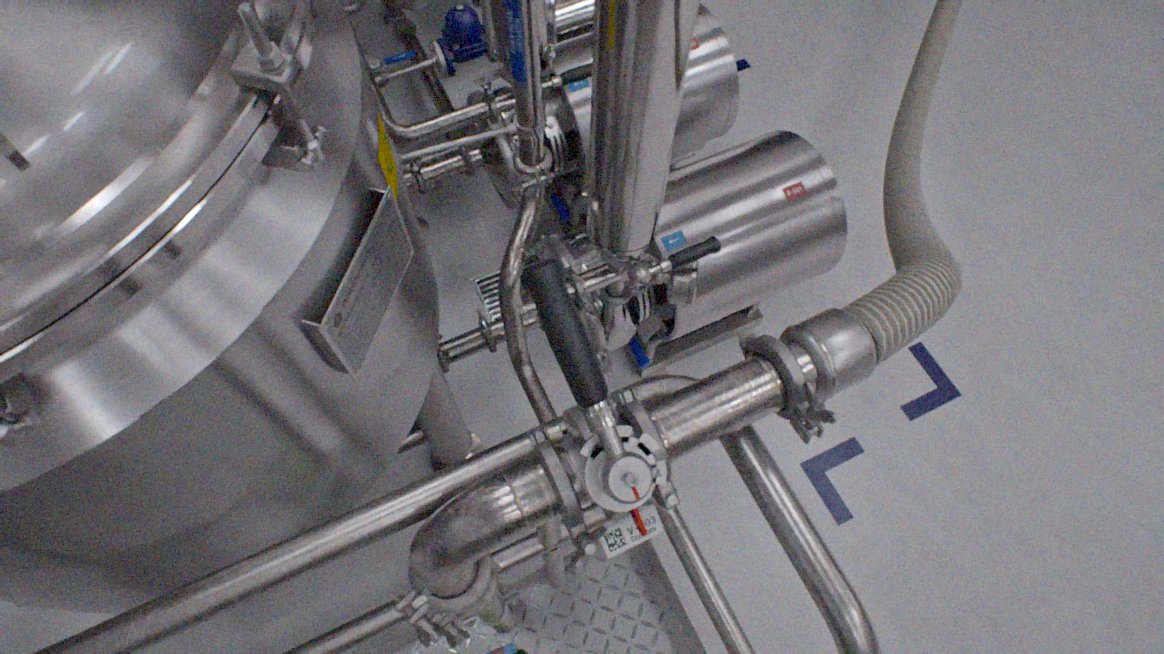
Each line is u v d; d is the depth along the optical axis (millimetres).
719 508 1710
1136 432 1803
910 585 1634
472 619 975
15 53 499
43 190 504
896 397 1842
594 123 942
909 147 1320
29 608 1601
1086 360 1892
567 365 491
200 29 580
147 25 544
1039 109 2293
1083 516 1707
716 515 1703
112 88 524
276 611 1601
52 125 501
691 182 1496
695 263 1275
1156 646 1579
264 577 584
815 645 1576
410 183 1702
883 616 1603
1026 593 1627
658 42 781
